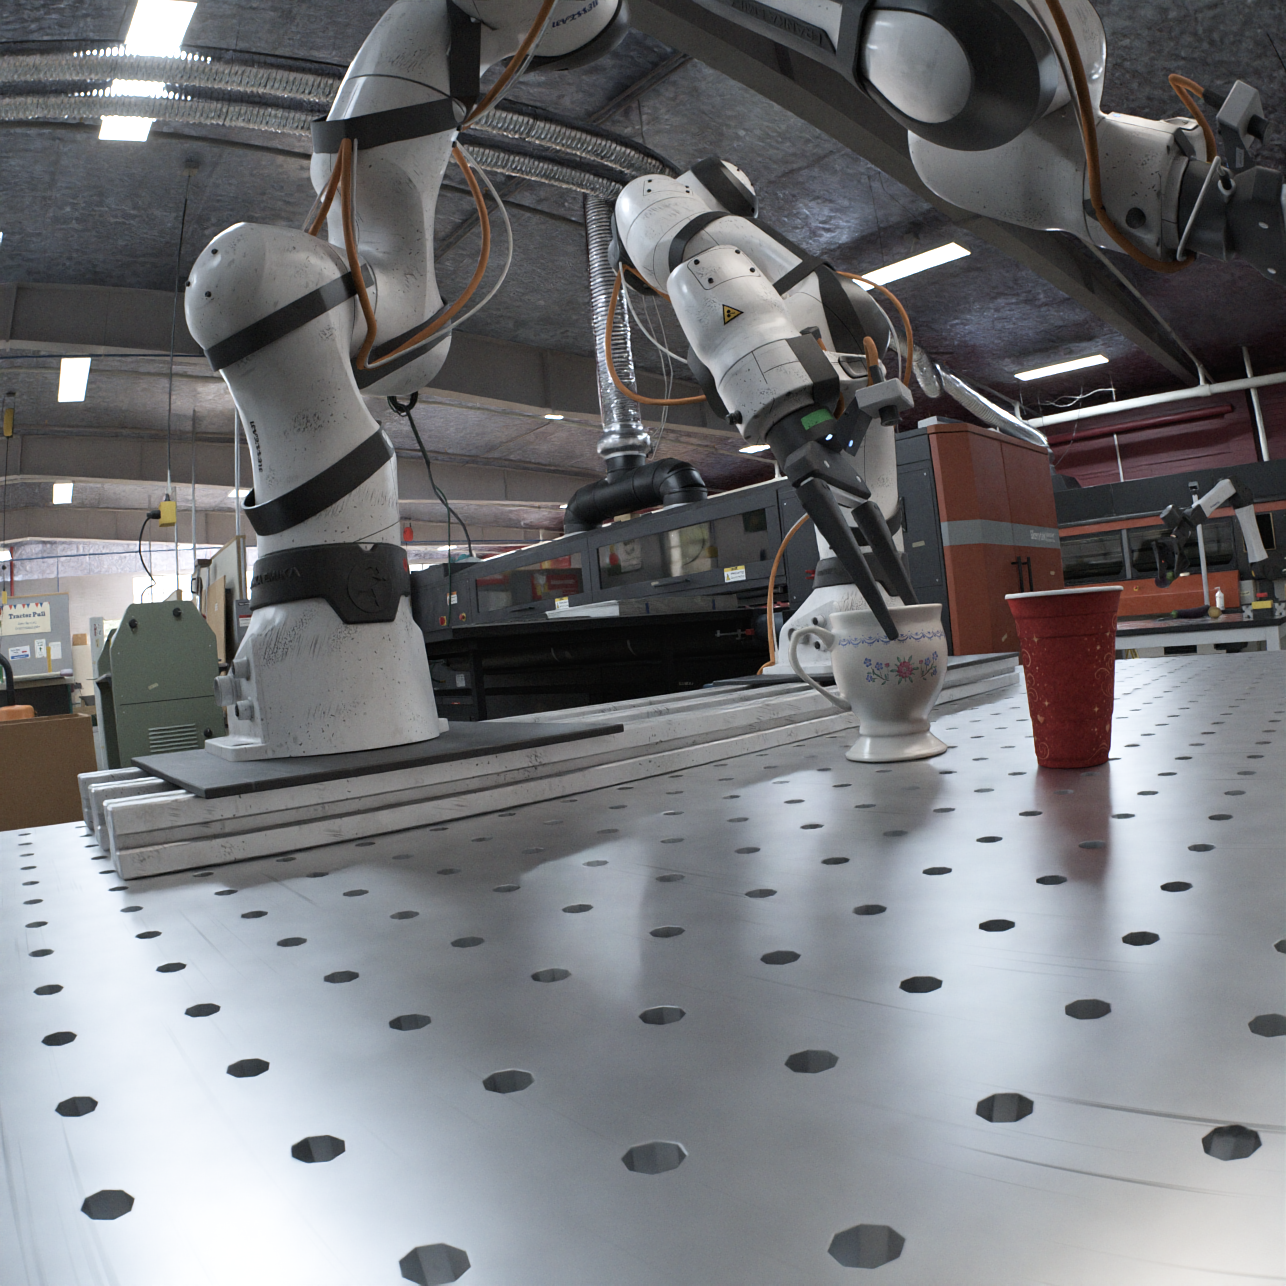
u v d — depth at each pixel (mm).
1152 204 360
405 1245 117
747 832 432
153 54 2616
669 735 663
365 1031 213
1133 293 6738
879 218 6162
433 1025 217
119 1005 218
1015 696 960
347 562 556
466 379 8396
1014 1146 130
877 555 682
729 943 270
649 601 3191
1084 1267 91
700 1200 131
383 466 588
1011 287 7304
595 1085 180
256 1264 106
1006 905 268
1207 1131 115
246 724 590
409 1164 145
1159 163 346
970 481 3061
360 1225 122
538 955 273
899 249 6699
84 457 9677
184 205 4508
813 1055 188
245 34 3355
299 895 360
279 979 252
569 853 420
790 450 643
